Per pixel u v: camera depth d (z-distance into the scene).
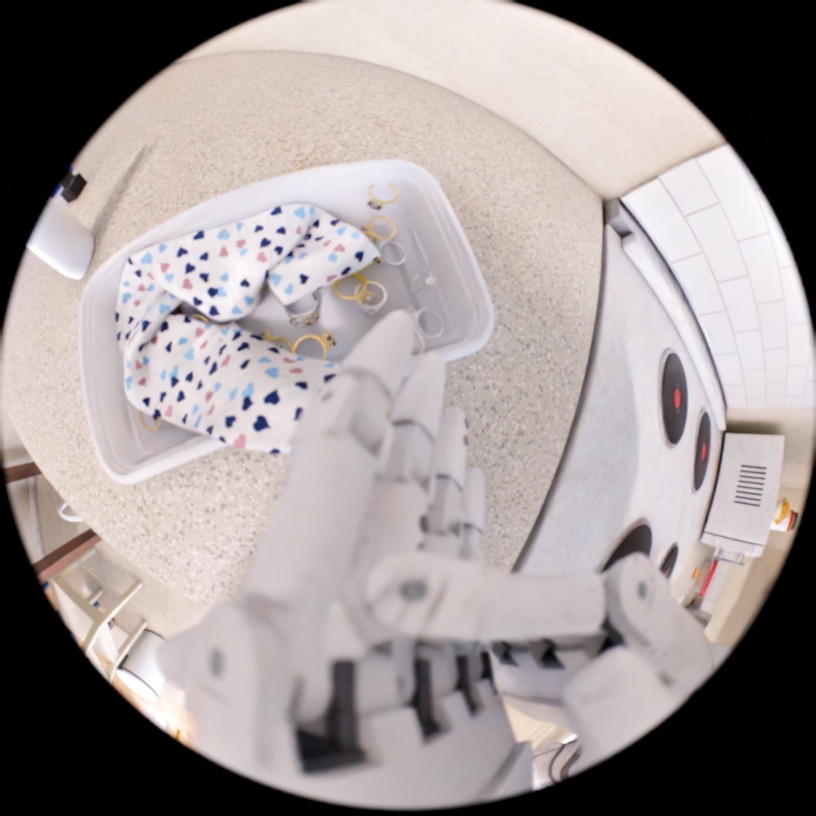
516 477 0.200
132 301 0.109
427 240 0.182
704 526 0.447
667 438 0.279
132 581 0.689
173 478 0.131
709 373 0.325
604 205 0.278
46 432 0.083
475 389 0.190
